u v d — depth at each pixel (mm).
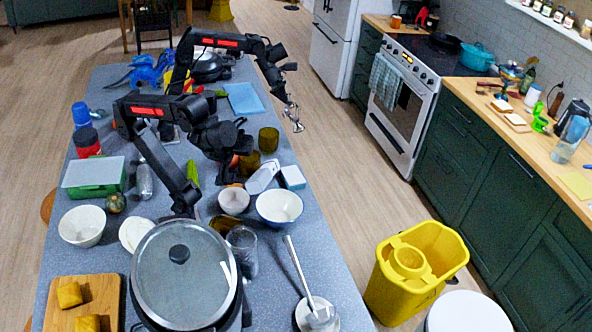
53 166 2601
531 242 1693
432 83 2282
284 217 1192
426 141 2514
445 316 1205
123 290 939
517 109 2011
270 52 1313
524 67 2171
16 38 4604
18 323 1640
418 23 3027
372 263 2221
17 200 2295
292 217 1185
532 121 1922
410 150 2642
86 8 4860
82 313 848
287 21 5471
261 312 941
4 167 2531
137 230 996
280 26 5262
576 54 1815
